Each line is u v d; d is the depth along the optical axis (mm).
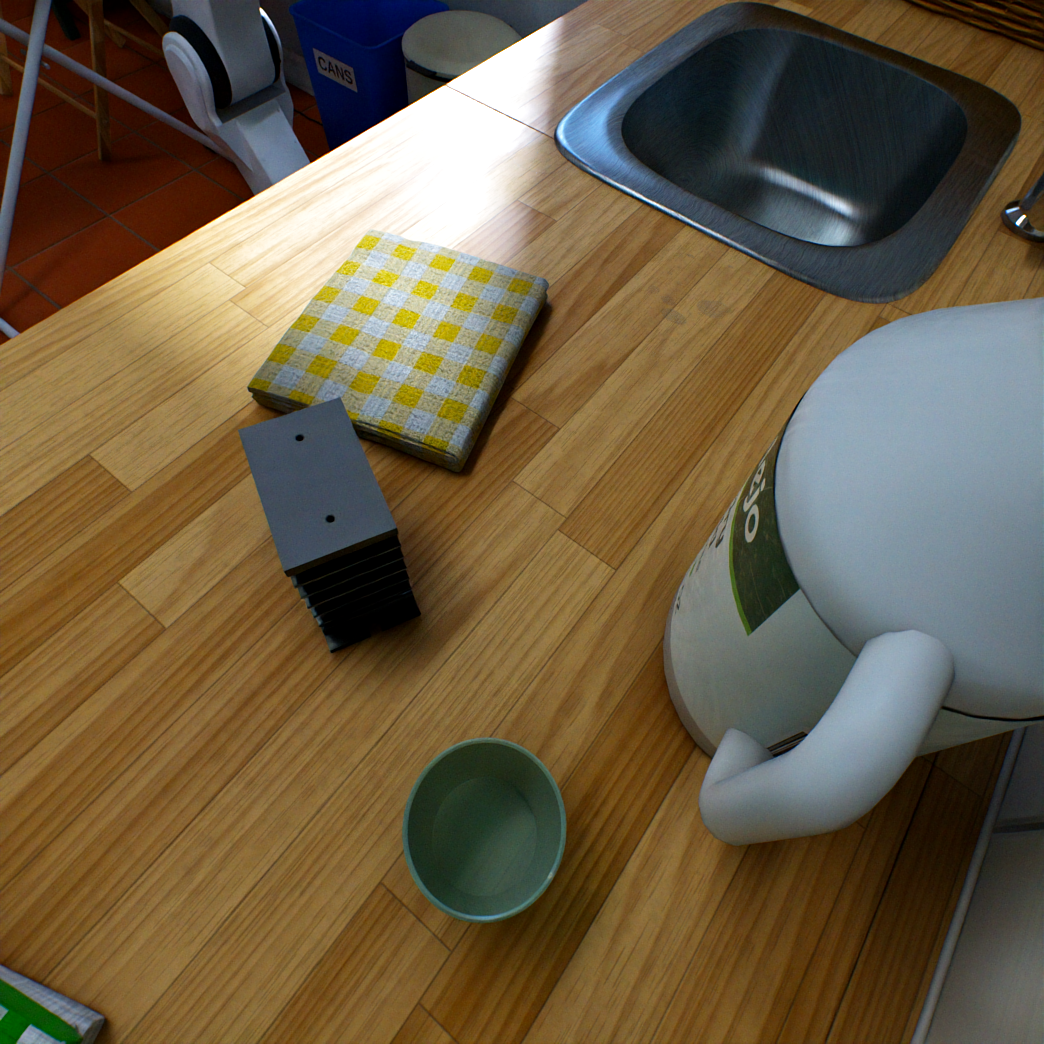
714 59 697
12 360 413
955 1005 254
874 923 281
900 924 281
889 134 705
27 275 1707
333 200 513
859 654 178
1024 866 267
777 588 201
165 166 1975
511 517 374
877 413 181
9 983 243
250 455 290
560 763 307
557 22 686
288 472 286
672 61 648
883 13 740
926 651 160
